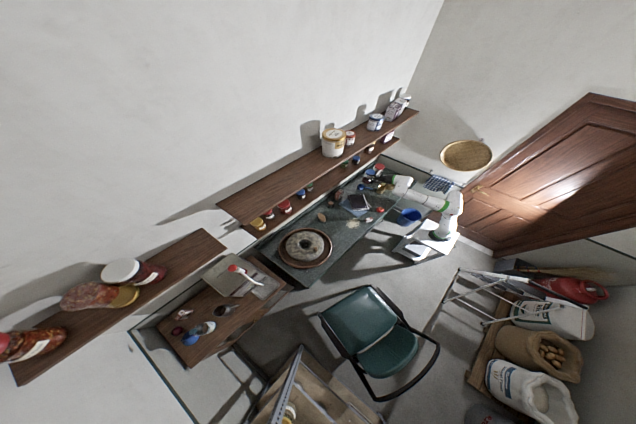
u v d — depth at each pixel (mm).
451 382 1781
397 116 1511
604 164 1339
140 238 785
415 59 1371
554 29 992
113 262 705
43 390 688
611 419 1299
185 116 598
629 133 1178
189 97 572
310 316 2068
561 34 991
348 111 1223
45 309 707
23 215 494
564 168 1487
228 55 568
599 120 1201
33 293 640
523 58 1123
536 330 1811
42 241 560
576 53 1008
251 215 913
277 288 1502
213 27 503
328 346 1914
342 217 1910
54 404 676
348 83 1036
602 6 876
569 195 1604
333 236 1777
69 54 381
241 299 1445
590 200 1547
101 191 578
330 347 1909
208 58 540
